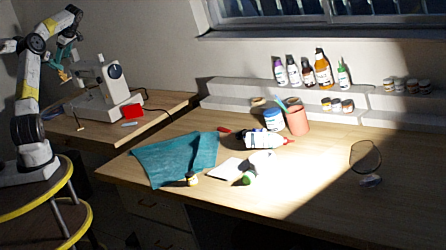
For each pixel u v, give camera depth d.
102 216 4.527
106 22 4.082
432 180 2.233
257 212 2.398
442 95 2.548
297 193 2.434
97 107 3.769
